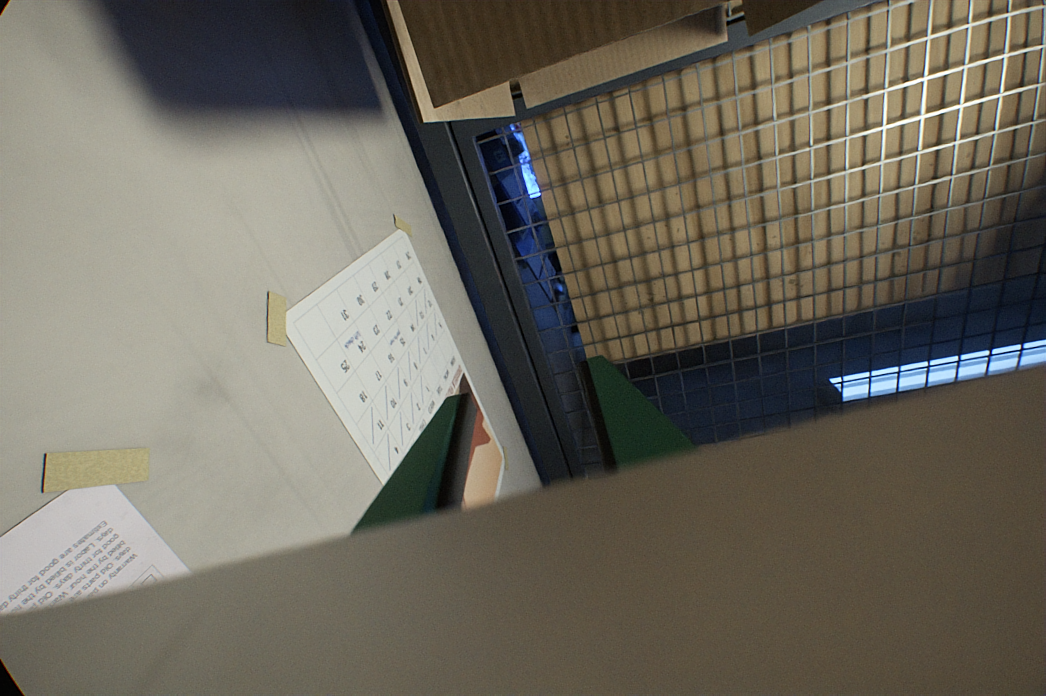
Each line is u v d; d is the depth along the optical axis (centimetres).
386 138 62.3
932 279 75.1
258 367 32.6
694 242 73.6
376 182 56.7
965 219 70.1
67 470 20.5
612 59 52.2
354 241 48.8
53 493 19.9
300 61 46.0
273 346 34.4
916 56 60.8
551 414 92.3
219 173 32.9
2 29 21.0
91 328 22.8
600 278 80.9
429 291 65.3
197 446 26.8
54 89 23.4
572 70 53.2
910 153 64.6
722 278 76.4
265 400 32.6
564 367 170.7
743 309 81.1
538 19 21.4
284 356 35.3
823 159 68.1
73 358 21.8
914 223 71.2
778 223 73.3
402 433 49.7
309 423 36.4
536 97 55.2
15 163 21.1
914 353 161.6
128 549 22.2
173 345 26.8
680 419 168.8
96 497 21.4
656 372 200.2
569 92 54.7
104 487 21.8
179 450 25.8
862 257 72.2
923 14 58.6
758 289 79.0
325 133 47.7
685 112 64.7
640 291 81.3
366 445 42.9
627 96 66.6
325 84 49.8
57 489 20.0
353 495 39.6
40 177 22.0
